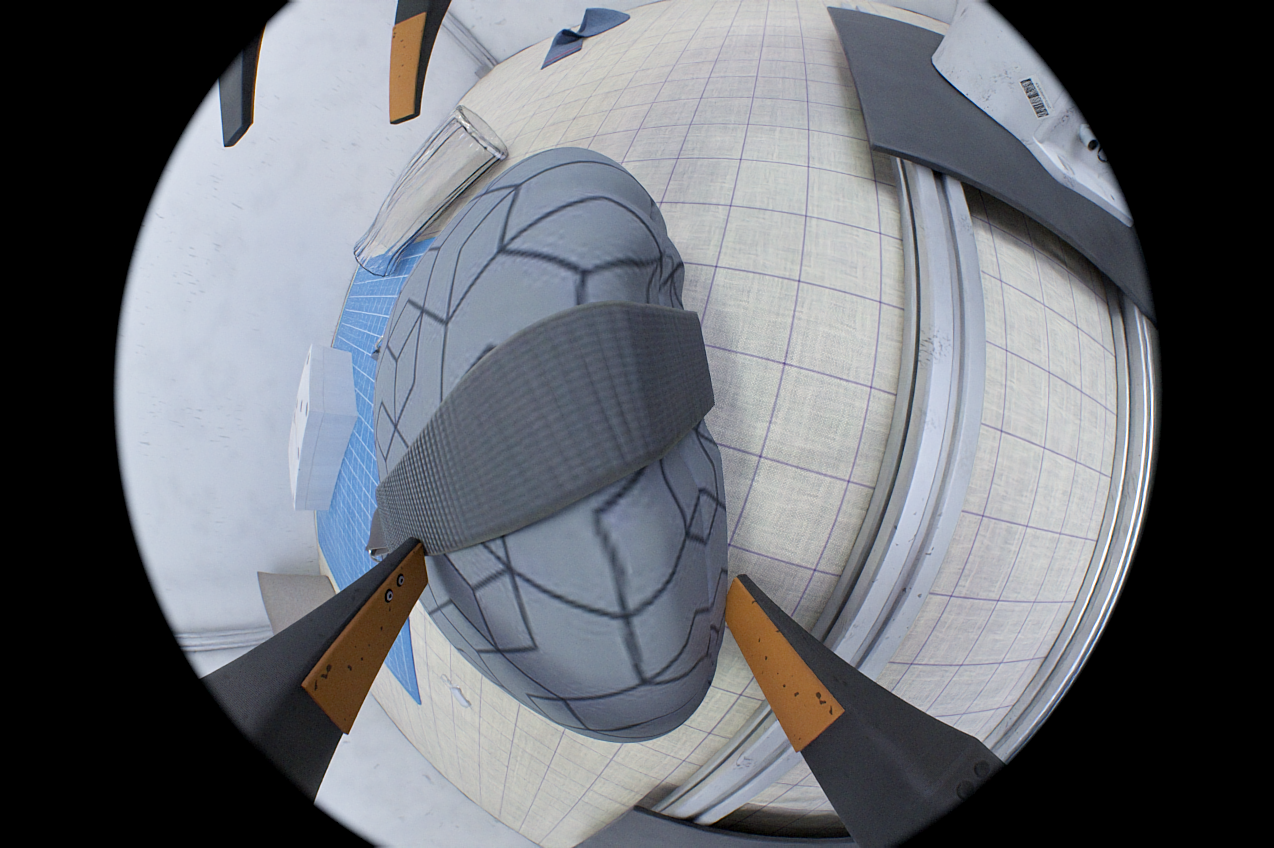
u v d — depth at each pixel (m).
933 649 0.068
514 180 0.070
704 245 0.146
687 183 0.156
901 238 0.107
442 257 0.080
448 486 0.055
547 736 0.132
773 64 0.147
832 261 0.121
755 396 0.127
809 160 0.129
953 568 0.076
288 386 0.327
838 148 0.123
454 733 0.170
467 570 0.061
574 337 0.051
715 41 0.175
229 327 0.190
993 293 0.082
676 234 0.153
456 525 0.054
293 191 0.222
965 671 0.051
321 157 0.243
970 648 0.056
